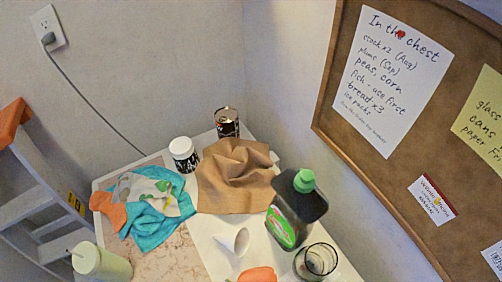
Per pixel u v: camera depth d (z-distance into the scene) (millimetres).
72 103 455
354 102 337
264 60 572
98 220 494
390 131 288
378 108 294
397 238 348
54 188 405
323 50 360
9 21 200
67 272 604
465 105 160
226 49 622
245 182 561
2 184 400
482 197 160
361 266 503
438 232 240
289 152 667
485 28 98
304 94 476
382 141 311
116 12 375
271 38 492
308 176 283
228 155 613
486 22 93
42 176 368
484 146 148
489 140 139
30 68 313
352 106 345
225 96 756
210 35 560
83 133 535
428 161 238
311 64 409
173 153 545
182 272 420
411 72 216
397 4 185
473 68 134
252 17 521
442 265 235
